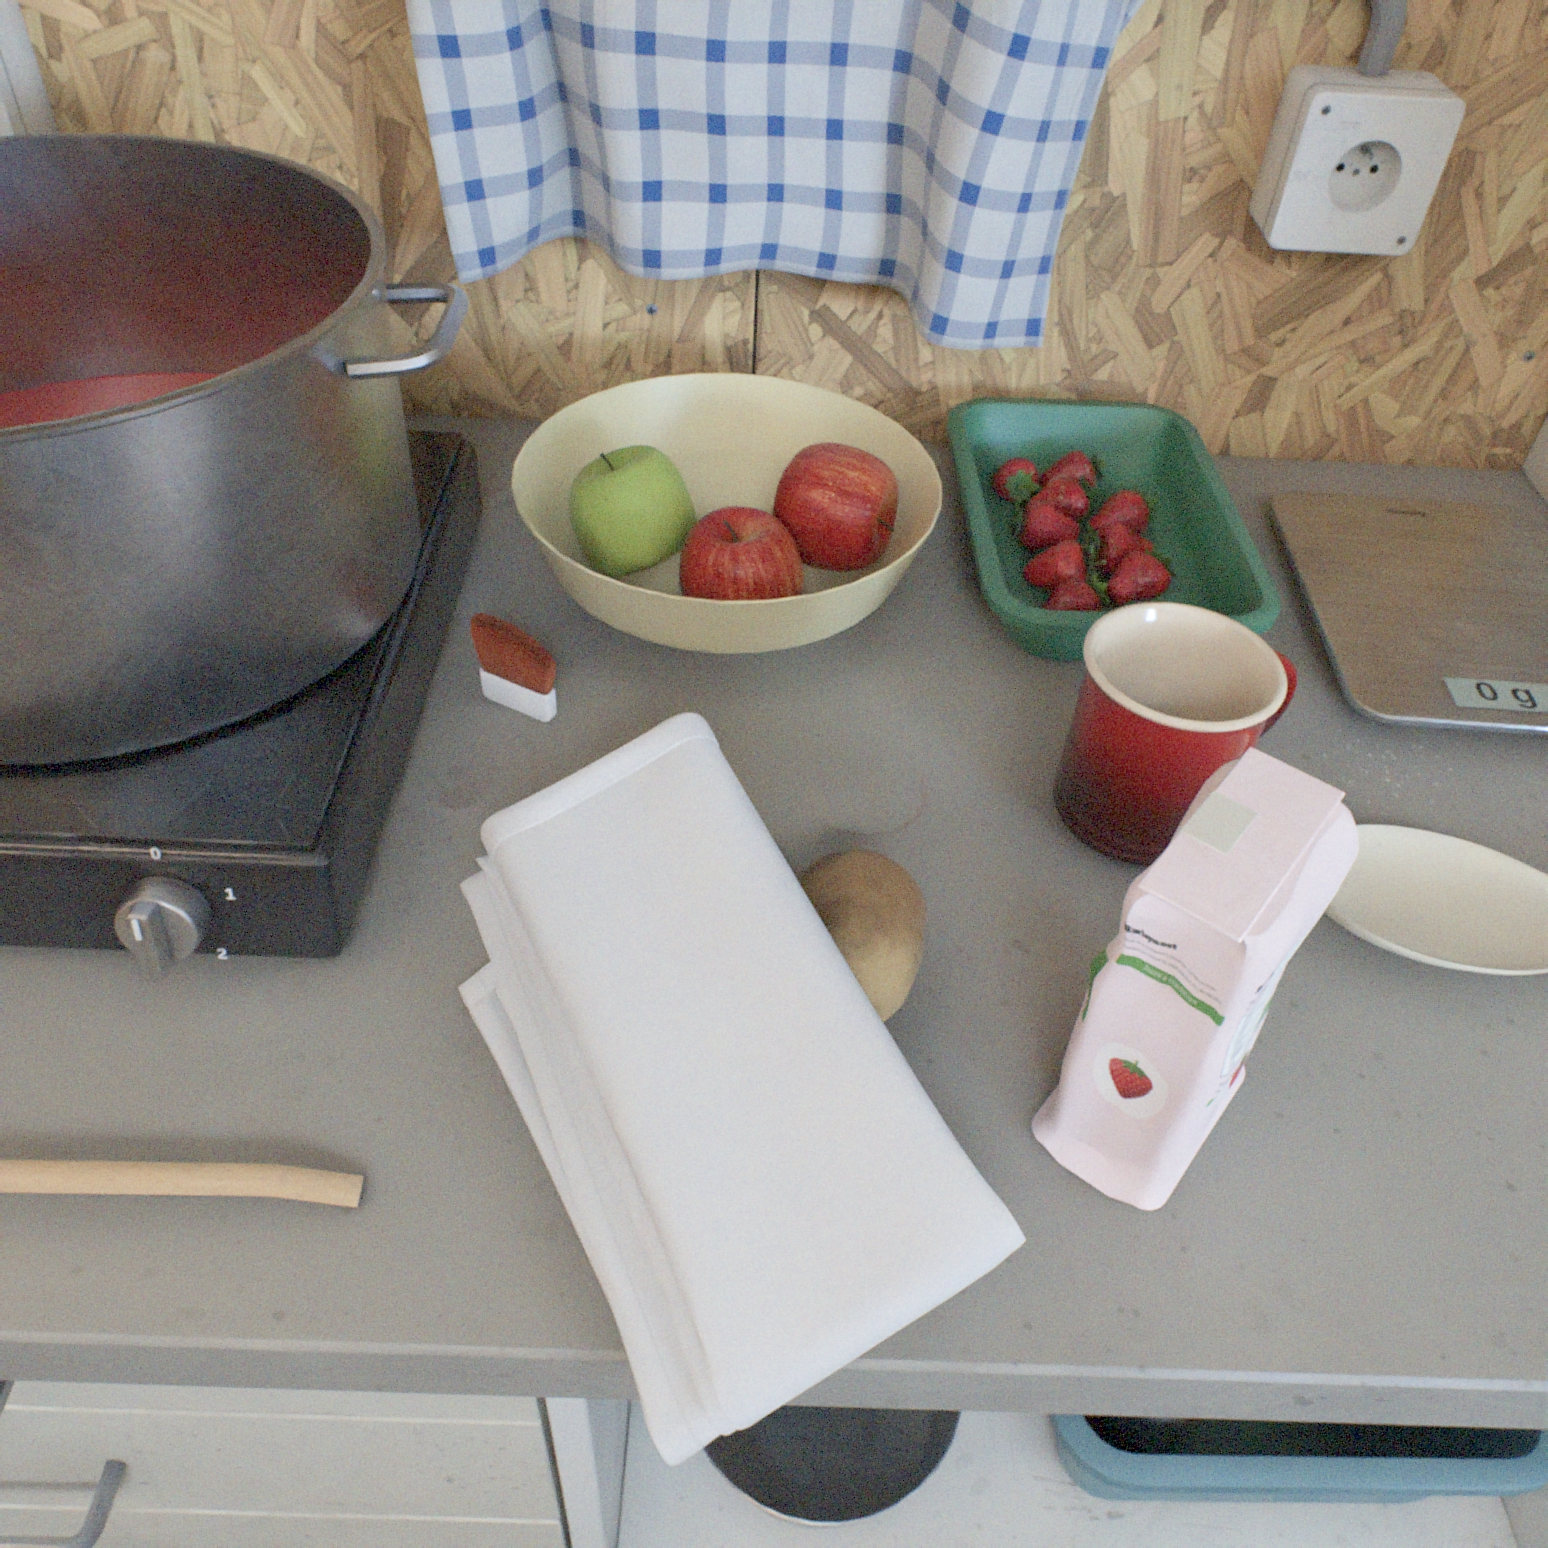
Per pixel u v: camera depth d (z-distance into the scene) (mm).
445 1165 490
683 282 823
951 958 572
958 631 741
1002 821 634
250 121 760
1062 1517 819
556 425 743
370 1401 576
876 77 702
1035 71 661
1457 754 687
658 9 649
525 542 783
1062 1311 462
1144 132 759
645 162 703
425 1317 449
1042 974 569
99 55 737
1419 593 760
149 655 515
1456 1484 731
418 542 647
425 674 659
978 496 760
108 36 731
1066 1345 453
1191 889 404
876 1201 423
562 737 661
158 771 539
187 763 543
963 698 699
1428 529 810
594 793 509
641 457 702
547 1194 483
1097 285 822
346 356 526
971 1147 506
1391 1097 532
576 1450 614
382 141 767
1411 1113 527
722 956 470
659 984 470
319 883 521
